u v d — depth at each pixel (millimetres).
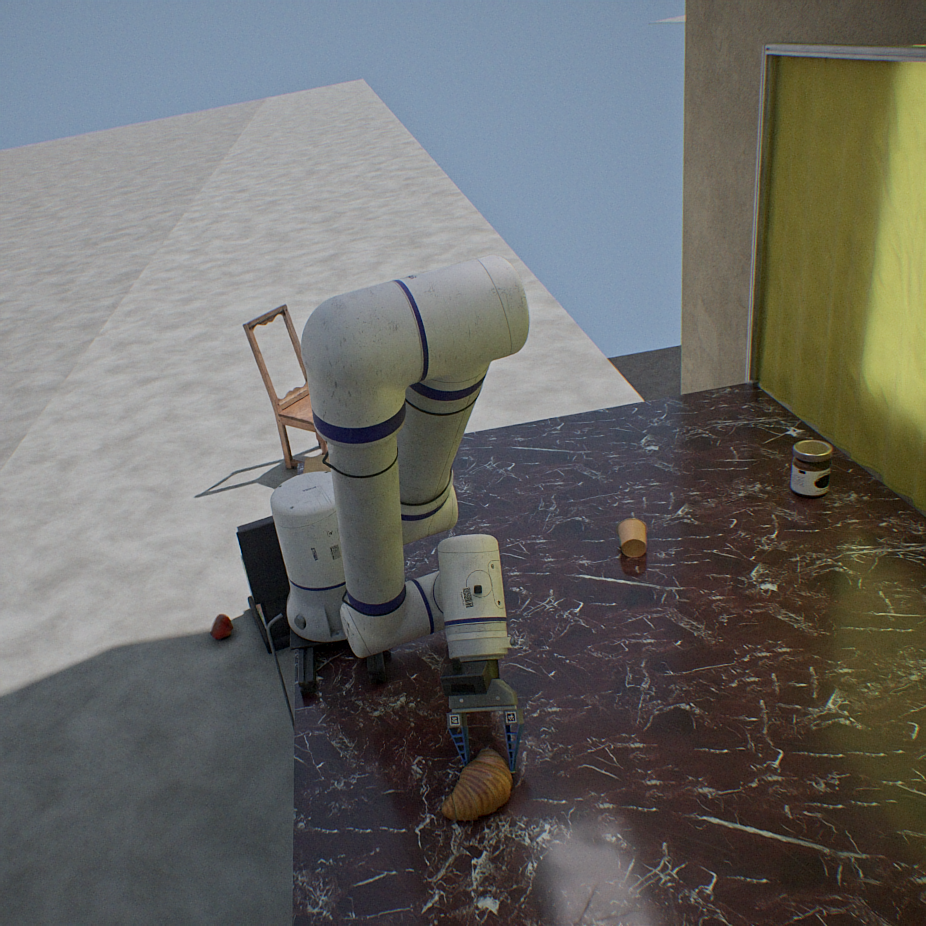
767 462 2015
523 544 1894
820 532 1747
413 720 1485
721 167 2855
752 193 2669
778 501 1868
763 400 2288
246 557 2656
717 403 2319
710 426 2214
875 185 1722
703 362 3294
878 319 1782
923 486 1735
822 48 1768
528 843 1233
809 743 1300
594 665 1525
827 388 2023
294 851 1290
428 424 1256
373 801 1347
